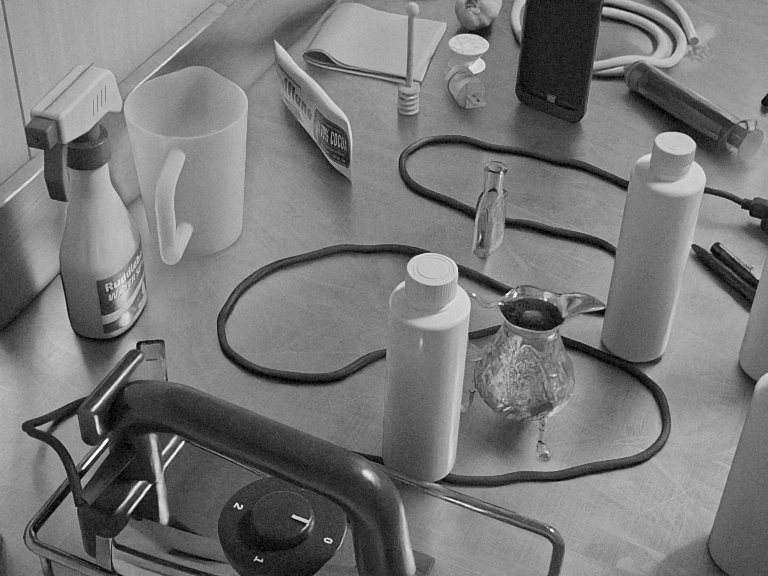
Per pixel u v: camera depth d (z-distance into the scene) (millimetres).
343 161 1113
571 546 824
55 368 932
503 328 857
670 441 896
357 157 1146
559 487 861
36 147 815
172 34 1113
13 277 953
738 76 1273
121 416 733
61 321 970
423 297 758
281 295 1001
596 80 1259
